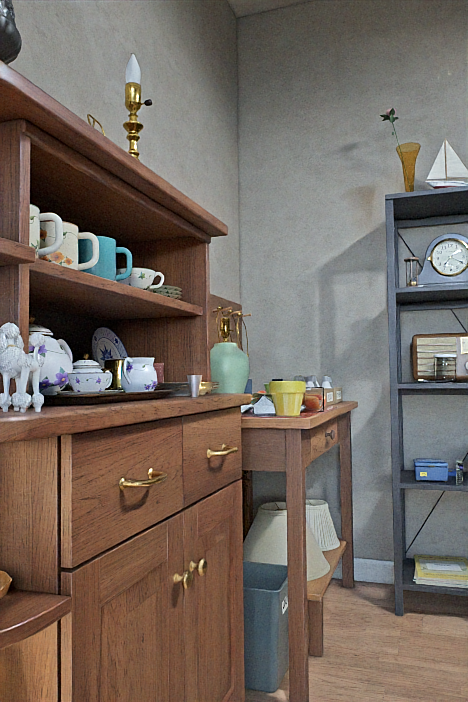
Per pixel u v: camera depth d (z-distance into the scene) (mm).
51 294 1087
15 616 685
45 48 1358
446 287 2098
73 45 1469
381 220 2521
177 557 1071
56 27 1401
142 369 1133
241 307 2672
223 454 1229
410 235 2476
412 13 2513
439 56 2467
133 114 1271
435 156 2455
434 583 2095
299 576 1498
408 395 2451
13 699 775
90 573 799
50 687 756
